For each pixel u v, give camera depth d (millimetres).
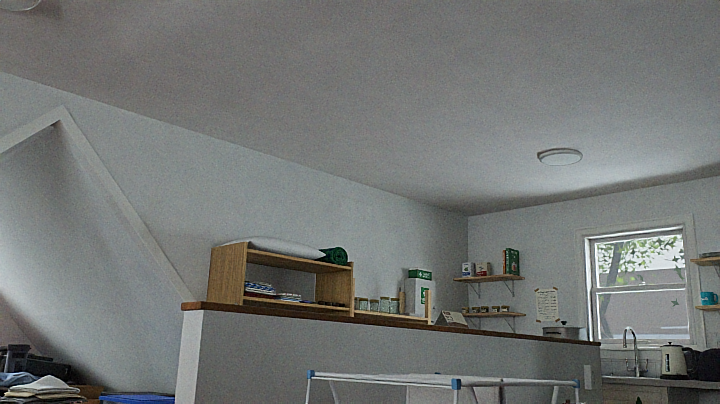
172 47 2875
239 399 1664
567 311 5061
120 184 3550
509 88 3172
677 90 3126
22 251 4860
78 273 4442
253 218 4176
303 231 4473
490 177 4694
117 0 2506
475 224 5897
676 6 2406
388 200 5188
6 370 5081
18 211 4442
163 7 2544
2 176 4253
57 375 5590
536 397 2721
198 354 1601
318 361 1878
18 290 5480
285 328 1809
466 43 2742
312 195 4589
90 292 4514
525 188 4952
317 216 4592
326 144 4102
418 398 1760
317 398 1853
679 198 4614
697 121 3503
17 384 4650
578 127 3654
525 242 5470
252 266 4110
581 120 3549
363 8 2498
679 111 3377
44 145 3633
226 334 1666
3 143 3133
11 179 4193
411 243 5315
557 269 5200
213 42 2815
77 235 4080
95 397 5175
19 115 3219
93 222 3831
